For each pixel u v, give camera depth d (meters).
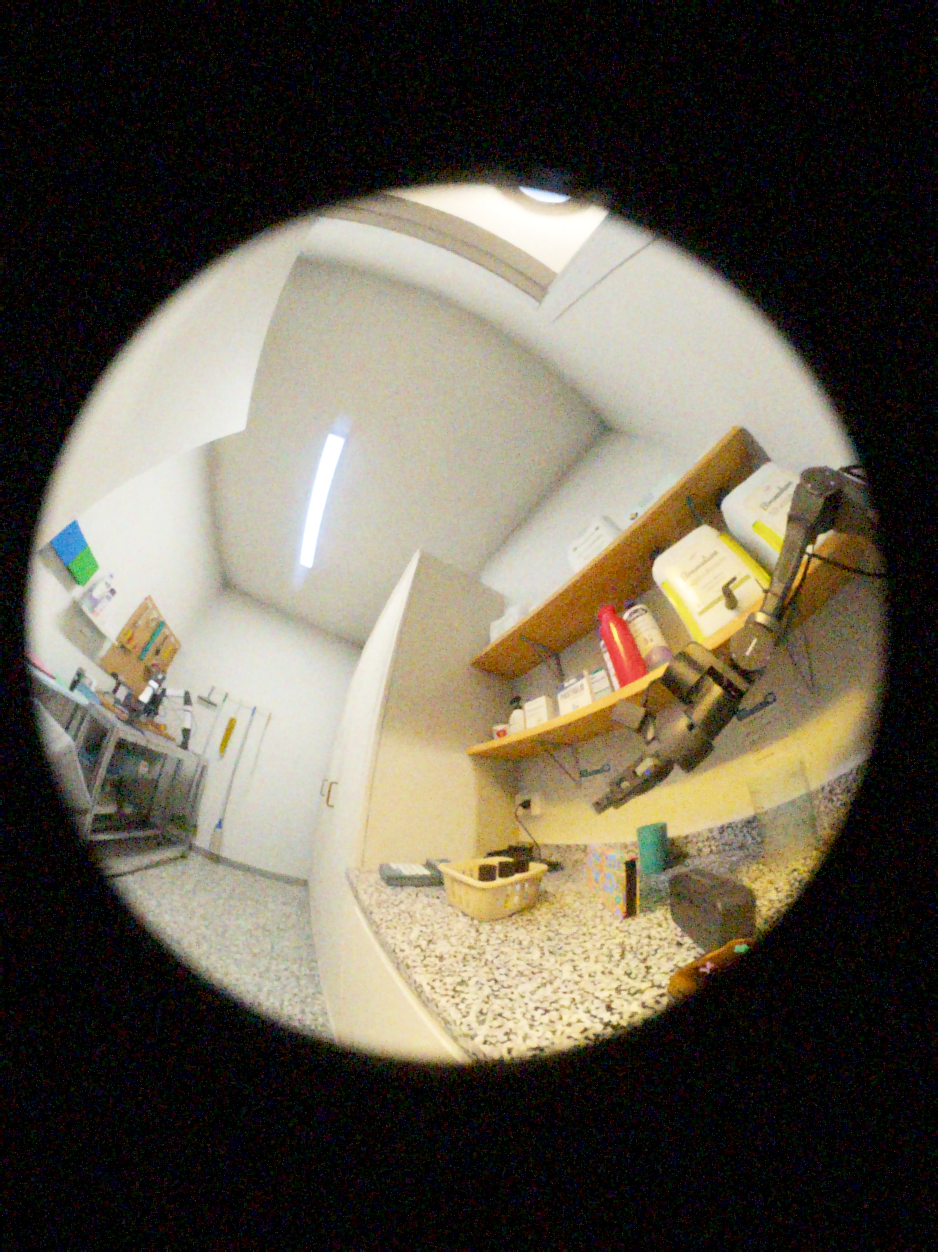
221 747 1.334
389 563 1.938
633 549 0.521
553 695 0.833
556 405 0.970
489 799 0.685
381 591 2.183
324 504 1.481
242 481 1.257
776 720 0.196
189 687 1.397
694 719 0.181
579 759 0.623
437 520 1.634
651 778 0.196
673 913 0.088
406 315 0.605
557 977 0.066
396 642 0.846
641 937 0.082
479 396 0.984
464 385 0.938
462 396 0.989
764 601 0.141
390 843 0.461
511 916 0.209
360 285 0.421
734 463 0.266
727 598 0.235
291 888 0.970
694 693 0.197
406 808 0.544
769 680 0.237
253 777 1.429
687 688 0.203
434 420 1.105
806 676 0.154
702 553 0.311
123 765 0.494
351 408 1.012
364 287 0.436
